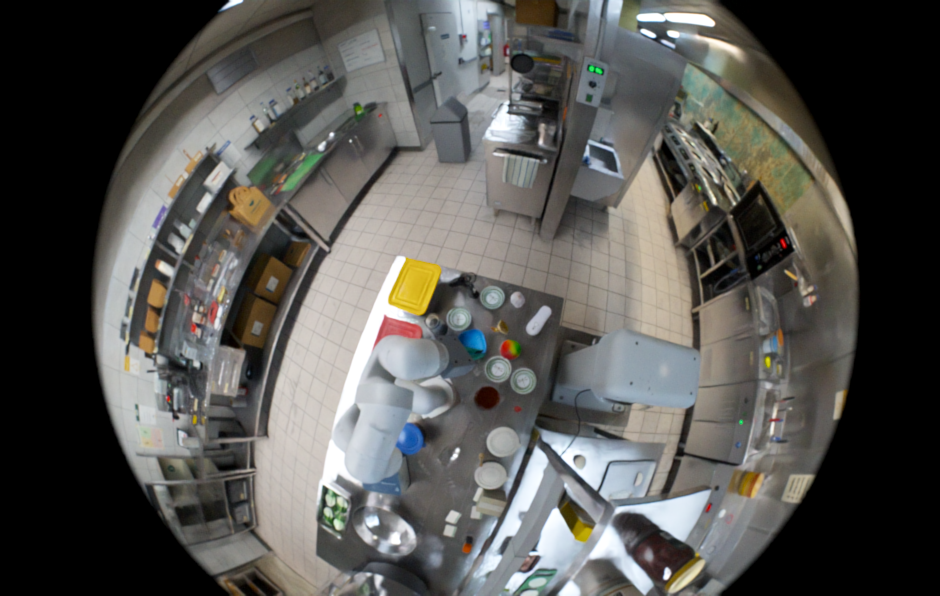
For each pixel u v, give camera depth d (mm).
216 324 930
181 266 698
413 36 1245
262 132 990
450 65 2076
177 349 659
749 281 837
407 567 450
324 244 2011
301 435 1445
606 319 1699
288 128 1366
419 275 853
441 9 1161
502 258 1958
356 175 2085
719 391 942
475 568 455
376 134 2069
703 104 1256
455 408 753
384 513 582
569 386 870
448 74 2167
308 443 1419
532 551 479
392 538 514
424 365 375
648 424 1329
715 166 1353
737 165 1050
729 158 1126
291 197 1385
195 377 770
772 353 571
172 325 624
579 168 1257
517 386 760
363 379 361
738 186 1018
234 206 1133
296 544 831
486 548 514
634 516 154
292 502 1119
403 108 2009
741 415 606
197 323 923
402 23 980
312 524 1035
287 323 1871
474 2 1442
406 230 2147
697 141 1594
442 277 942
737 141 884
